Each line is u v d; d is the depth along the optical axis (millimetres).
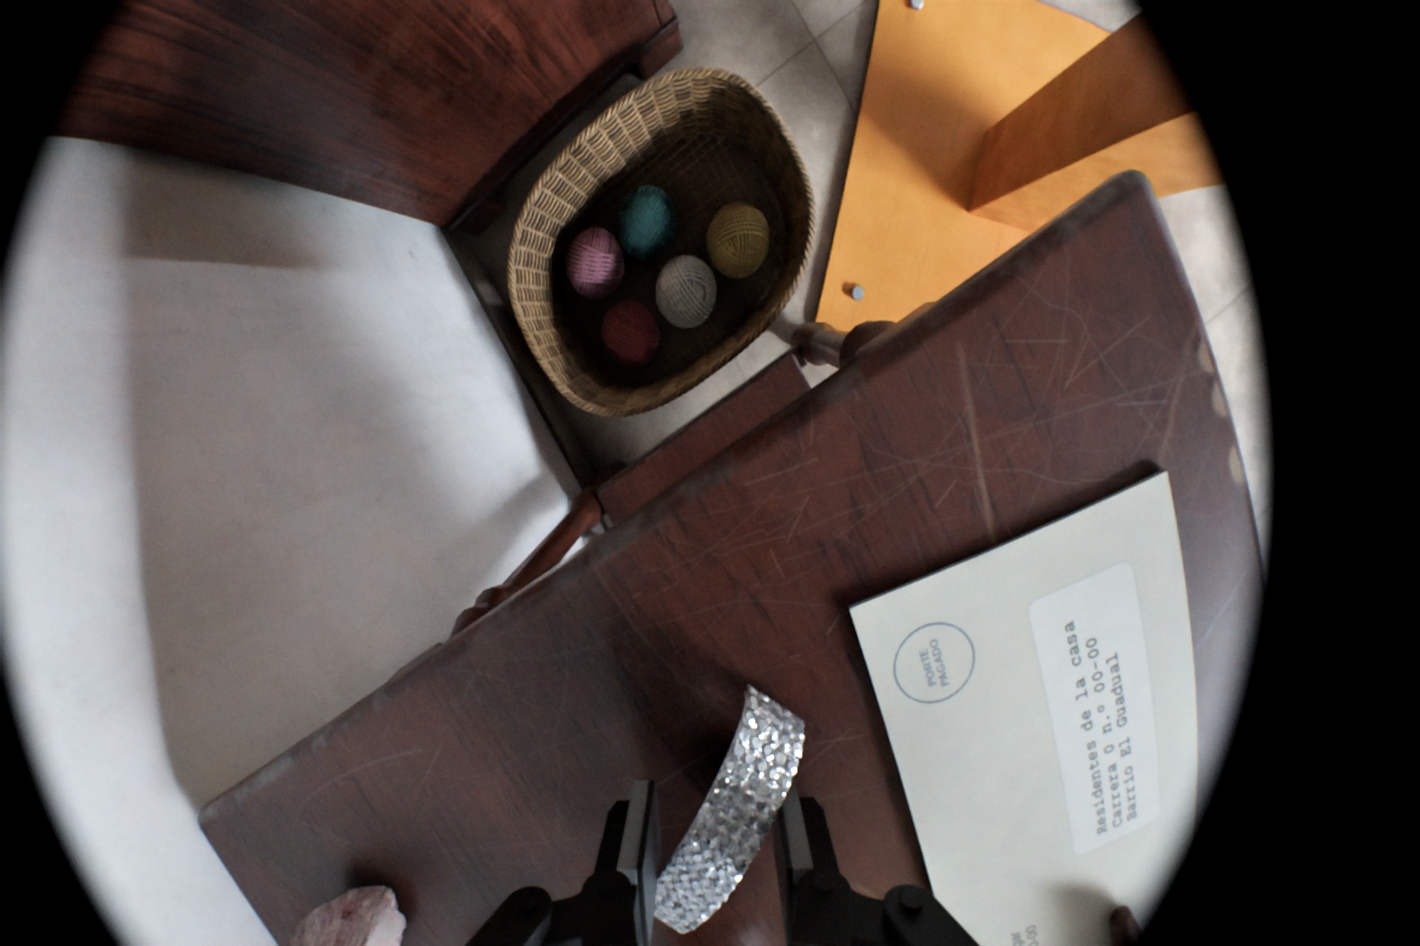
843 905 116
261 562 356
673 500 163
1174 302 124
